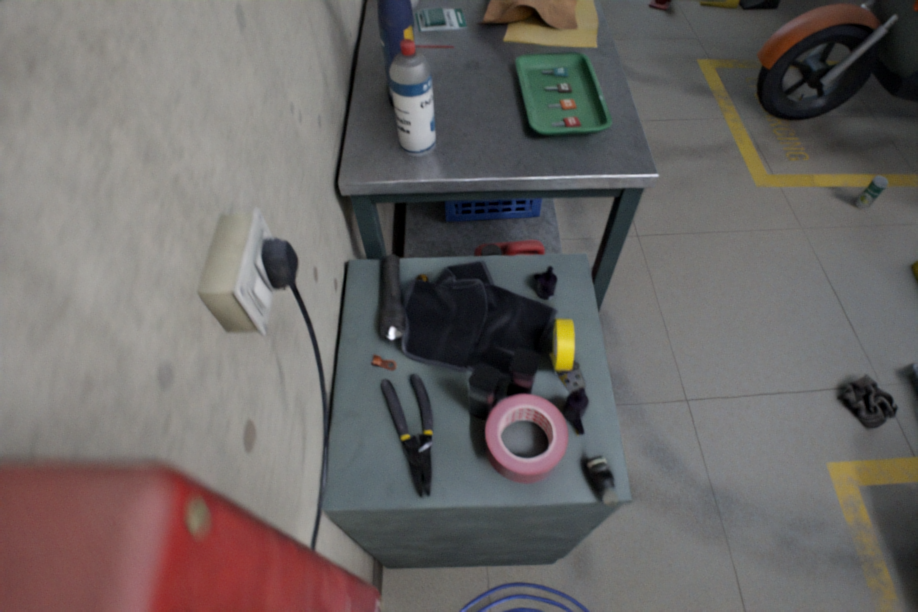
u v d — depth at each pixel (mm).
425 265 987
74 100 293
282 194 659
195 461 424
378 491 766
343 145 1019
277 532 203
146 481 129
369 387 856
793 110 2211
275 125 637
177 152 409
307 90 777
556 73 1042
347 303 945
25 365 255
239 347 520
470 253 1635
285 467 641
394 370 872
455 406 836
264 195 597
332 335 898
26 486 127
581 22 1161
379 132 967
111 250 326
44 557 117
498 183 906
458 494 762
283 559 200
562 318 920
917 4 1709
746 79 2433
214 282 440
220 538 149
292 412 676
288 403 661
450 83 1045
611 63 1076
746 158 2138
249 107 556
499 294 937
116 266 331
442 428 817
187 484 136
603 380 855
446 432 813
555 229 1682
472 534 940
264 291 473
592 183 910
